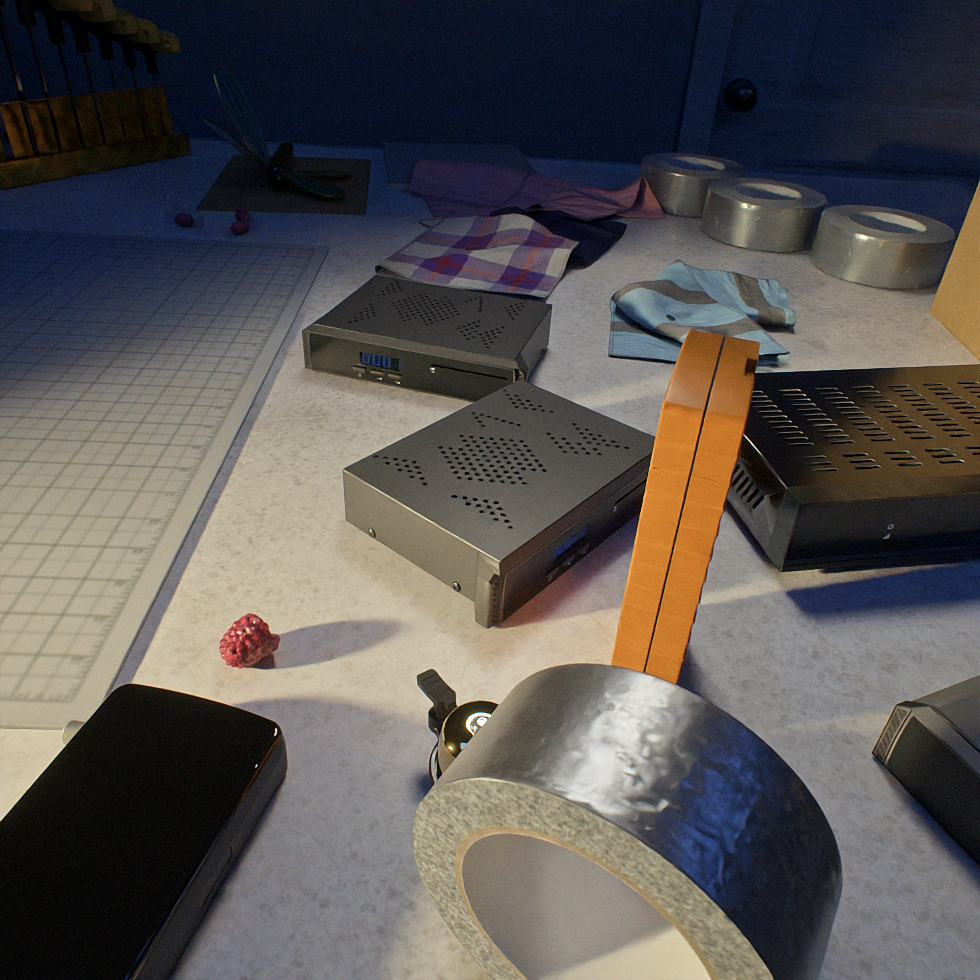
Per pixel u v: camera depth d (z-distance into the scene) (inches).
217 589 15.85
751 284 30.52
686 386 10.54
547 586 16.45
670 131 67.14
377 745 13.04
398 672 14.34
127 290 27.73
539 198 39.91
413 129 67.18
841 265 32.78
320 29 63.09
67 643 14.33
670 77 64.85
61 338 24.38
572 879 10.49
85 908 9.76
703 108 65.58
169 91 65.66
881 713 14.16
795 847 7.80
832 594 16.72
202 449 19.75
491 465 17.38
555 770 7.78
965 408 21.67
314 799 12.18
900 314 30.11
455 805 8.57
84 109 39.93
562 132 67.23
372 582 16.26
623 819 7.27
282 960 10.27
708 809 7.53
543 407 19.61
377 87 65.40
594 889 10.49
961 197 45.67
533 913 10.00
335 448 20.33
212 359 23.77
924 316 30.08
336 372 23.41
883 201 43.96
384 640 14.96
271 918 10.69
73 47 63.91
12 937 9.44
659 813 7.36
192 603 15.49
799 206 34.75
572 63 64.32
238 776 11.37
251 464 19.54
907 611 16.41
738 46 66.27
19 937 9.44
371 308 24.09
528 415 19.24
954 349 27.66
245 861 11.32
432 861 9.44
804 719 13.95
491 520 15.72
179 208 36.11
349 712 13.55
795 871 7.68
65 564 16.04
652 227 37.61
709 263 33.78
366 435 20.93
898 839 12.15
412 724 13.42
